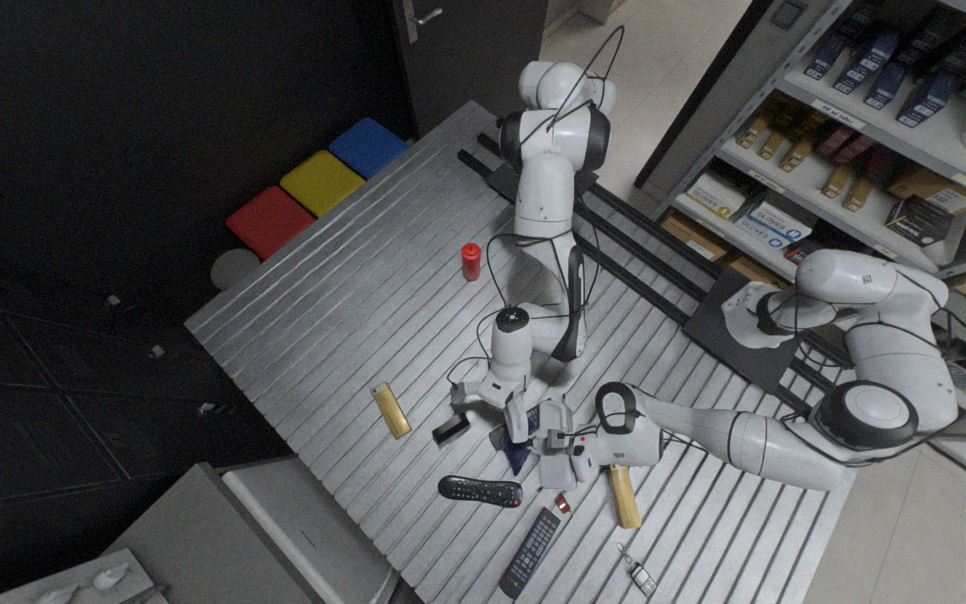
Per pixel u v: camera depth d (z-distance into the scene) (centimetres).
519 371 71.1
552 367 100.9
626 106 255.9
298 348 100.4
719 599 82.6
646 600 83.1
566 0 270.9
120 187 123.3
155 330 149.7
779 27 131.6
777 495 91.8
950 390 55.0
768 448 59.2
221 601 75.9
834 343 185.7
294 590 77.0
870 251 159.9
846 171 128.3
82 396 90.4
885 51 95.1
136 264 144.0
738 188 159.7
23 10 85.6
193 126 129.1
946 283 118.7
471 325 104.5
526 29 186.7
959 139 99.4
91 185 116.8
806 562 85.8
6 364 81.1
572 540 85.9
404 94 200.7
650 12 295.8
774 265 157.6
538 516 86.4
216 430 122.4
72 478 70.8
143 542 79.2
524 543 83.4
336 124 177.4
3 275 105.8
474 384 77.4
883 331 62.4
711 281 113.7
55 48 93.1
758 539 87.4
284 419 94.7
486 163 126.4
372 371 98.8
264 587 77.0
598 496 89.5
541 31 206.4
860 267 67.6
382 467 90.6
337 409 94.9
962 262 112.6
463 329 104.2
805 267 73.1
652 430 71.1
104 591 67.5
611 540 86.1
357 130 179.3
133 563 75.6
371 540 114.7
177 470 93.8
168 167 131.1
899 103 103.8
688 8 299.4
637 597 82.2
